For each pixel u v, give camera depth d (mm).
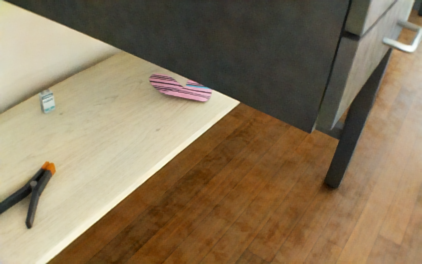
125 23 499
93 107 840
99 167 704
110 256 779
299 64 389
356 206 943
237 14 401
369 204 952
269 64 409
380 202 960
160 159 735
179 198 917
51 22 857
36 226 591
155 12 462
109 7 502
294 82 402
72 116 810
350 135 877
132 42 509
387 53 741
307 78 391
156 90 911
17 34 794
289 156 1066
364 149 1119
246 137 1112
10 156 702
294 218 900
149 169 713
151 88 915
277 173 1011
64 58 938
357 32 339
